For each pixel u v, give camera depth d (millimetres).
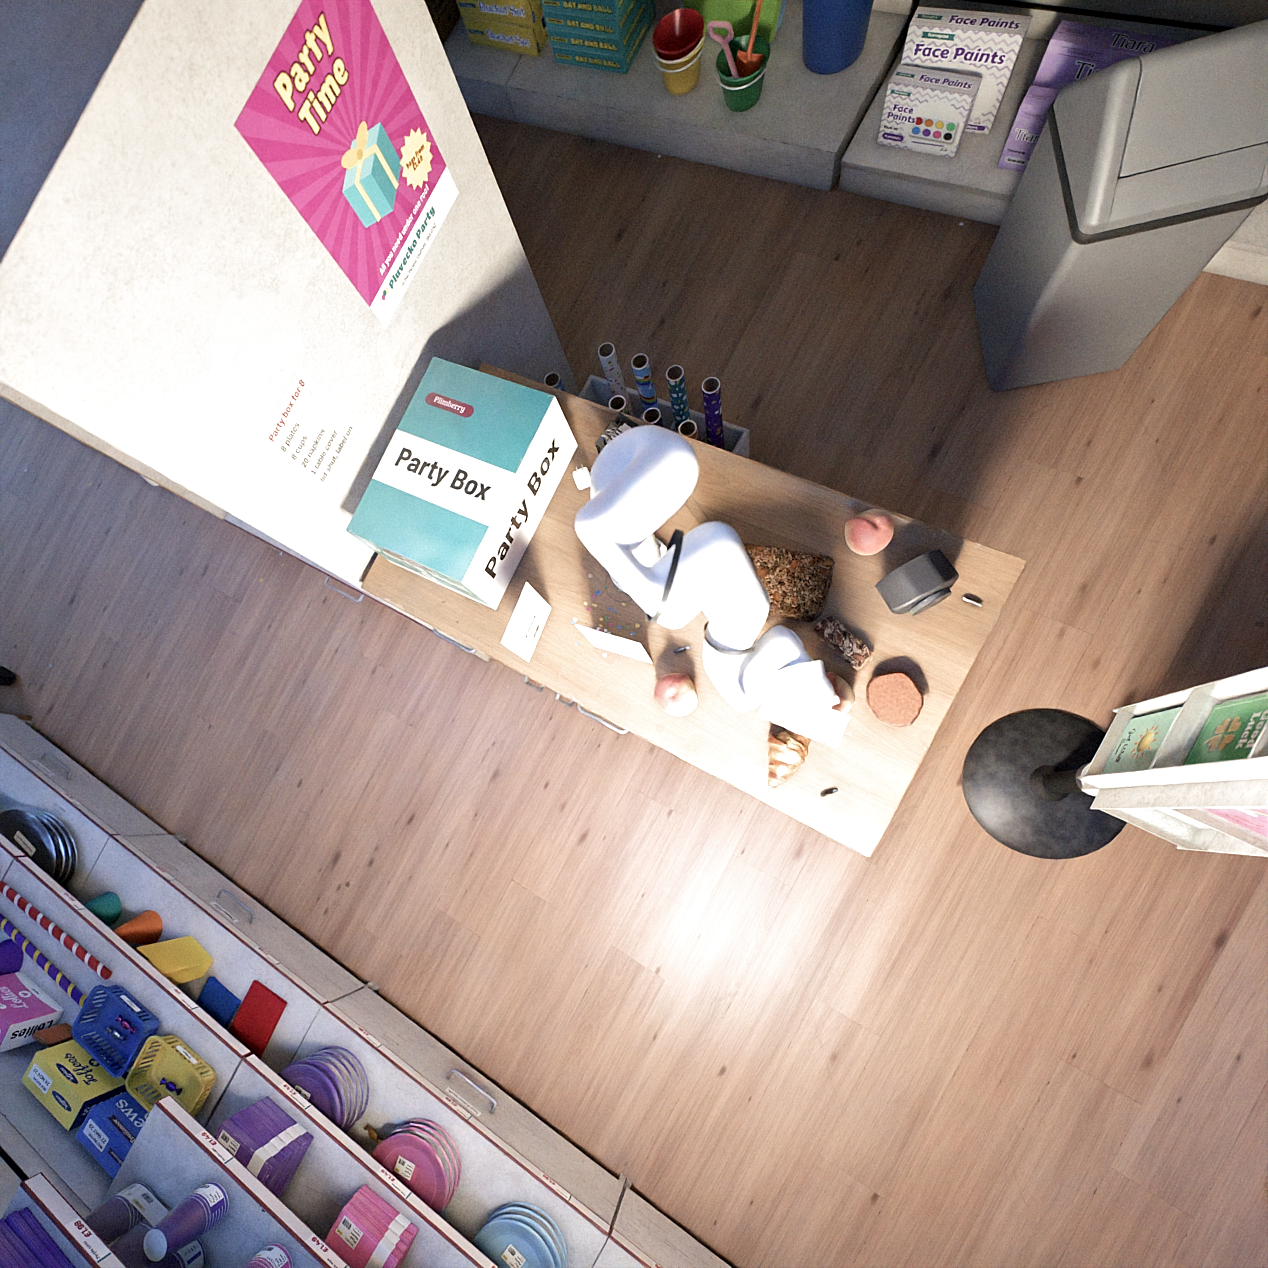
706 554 846
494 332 1641
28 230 810
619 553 850
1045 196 1687
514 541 1443
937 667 1245
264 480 1265
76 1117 1726
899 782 1233
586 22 2408
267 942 2259
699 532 862
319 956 2343
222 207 984
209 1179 1458
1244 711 1068
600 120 2596
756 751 1308
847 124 2254
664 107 2455
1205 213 1496
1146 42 1778
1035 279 1775
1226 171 1436
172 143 895
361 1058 2013
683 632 1382
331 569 1532
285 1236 1393
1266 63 1333
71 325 892
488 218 1450
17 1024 1842
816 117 2288
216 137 936
